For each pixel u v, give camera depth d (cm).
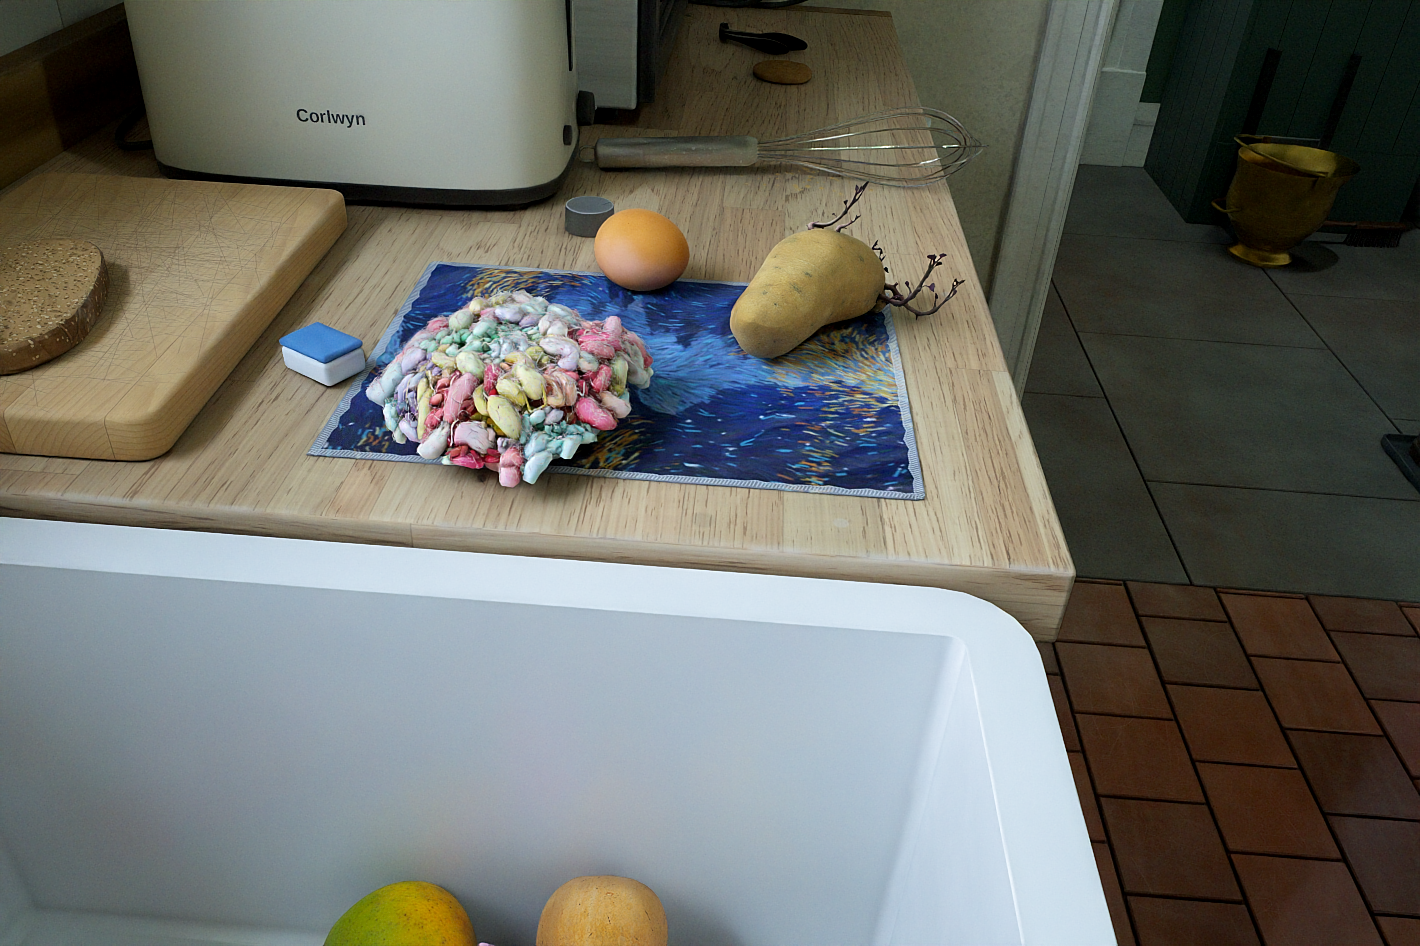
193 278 57.4
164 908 55.5
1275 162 307.6
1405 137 310.4
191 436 49.4
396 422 48.2
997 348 60.2
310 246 62.9
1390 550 200.3
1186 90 334.8
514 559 45.1
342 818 50.9
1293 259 309.0
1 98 71.2
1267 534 202.4
